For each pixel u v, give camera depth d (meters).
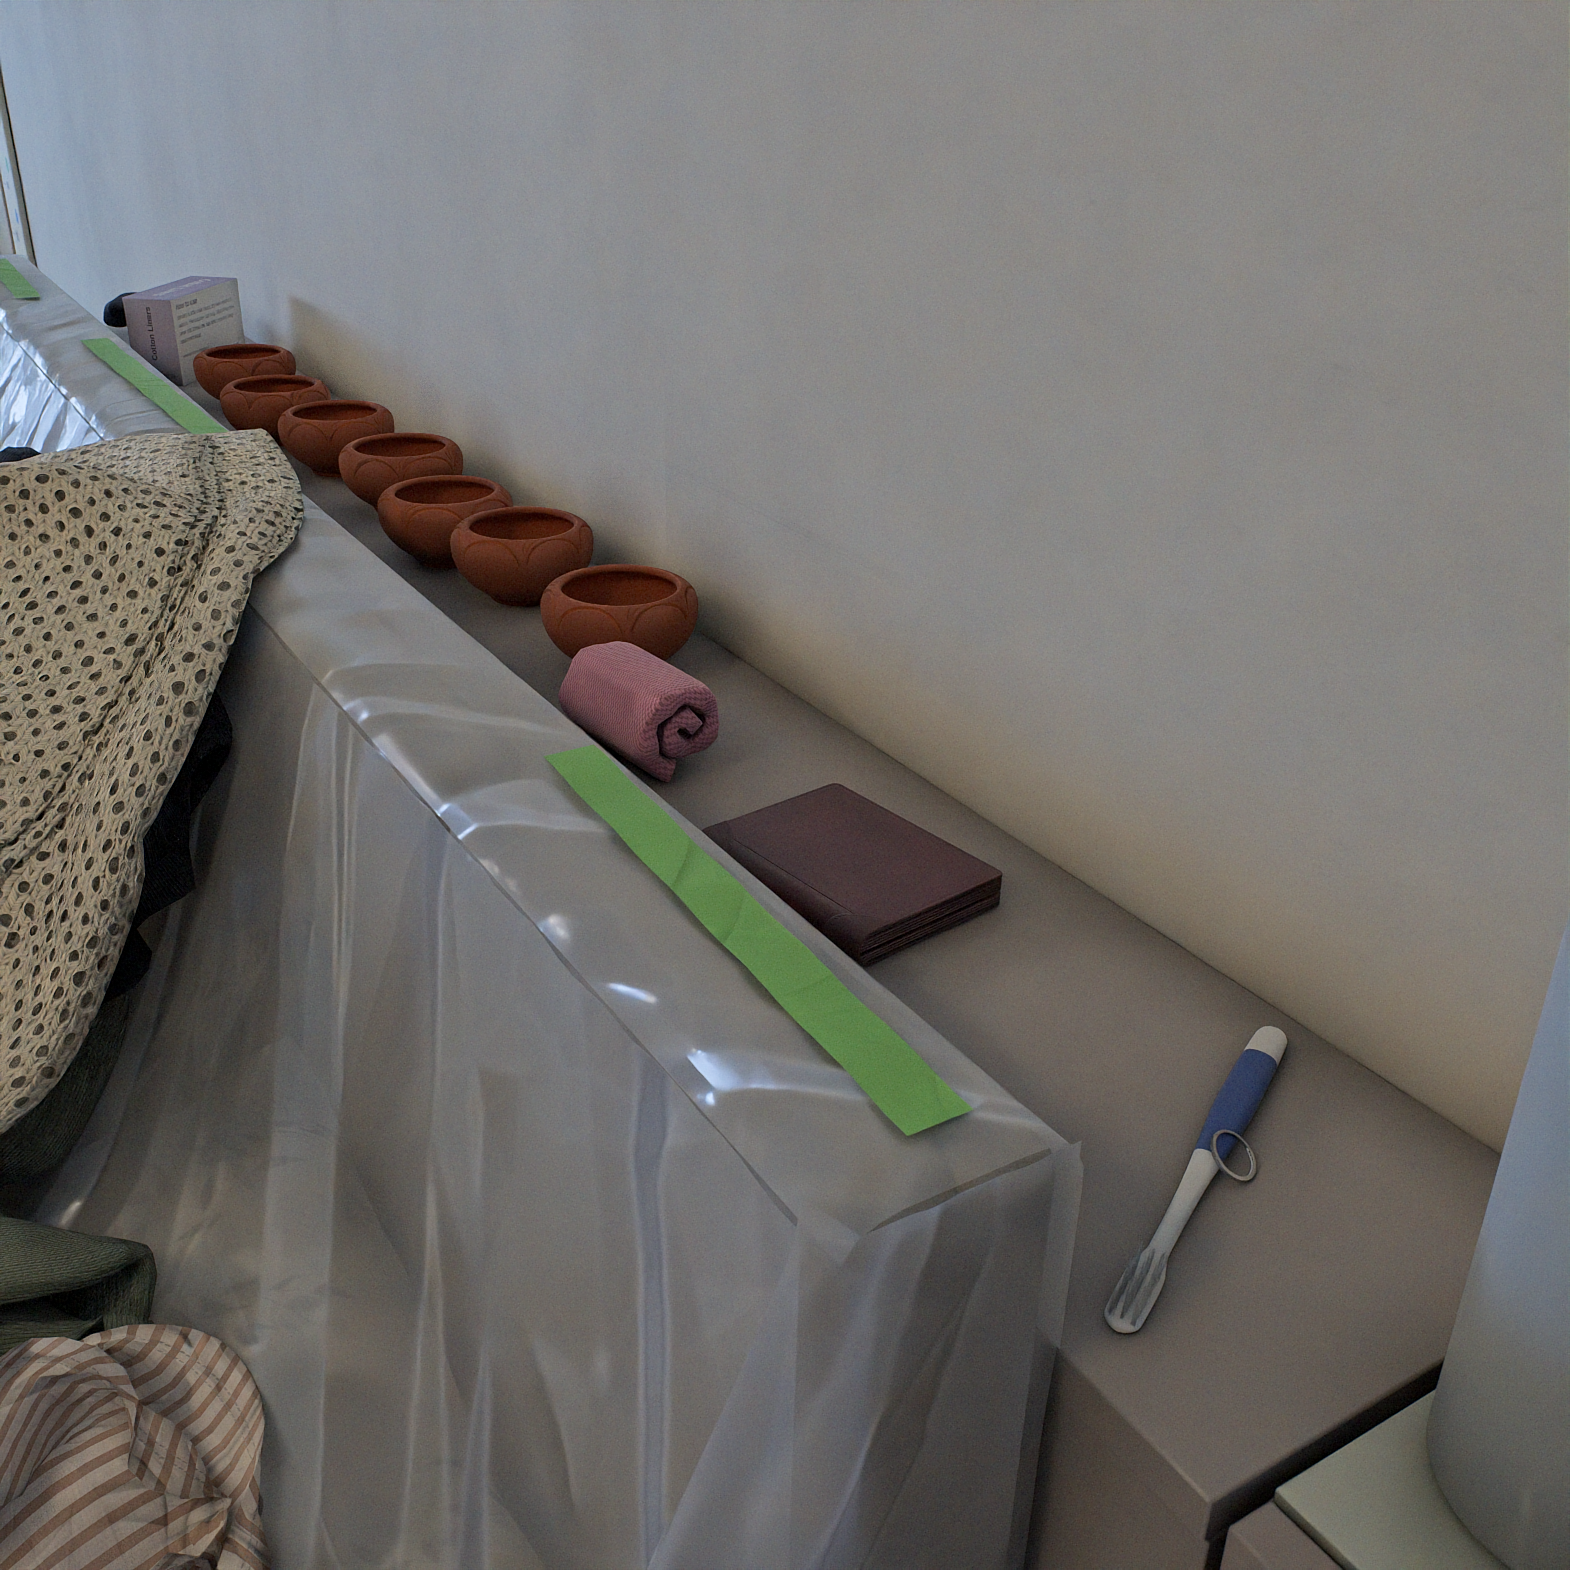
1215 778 0.680
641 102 0.975
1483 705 0.558
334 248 1.559
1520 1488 0.422
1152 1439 0.472
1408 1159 0.590
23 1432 0.615
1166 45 0.614
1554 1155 0.393
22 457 1.195
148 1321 0.699
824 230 0.838
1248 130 0.590
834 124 0.810
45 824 0.812
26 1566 0.608
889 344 0.811
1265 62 0.577
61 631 0.870
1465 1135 0.603
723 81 0.890
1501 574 0.541
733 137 0.894
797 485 0.918
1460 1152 0.594
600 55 1.006
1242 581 0.642
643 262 1.018
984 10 0.697
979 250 0.735
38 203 3.085
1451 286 0.533
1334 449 0.589
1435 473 0.554
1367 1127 0.606
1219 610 0.656
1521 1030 0.575
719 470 0.993
